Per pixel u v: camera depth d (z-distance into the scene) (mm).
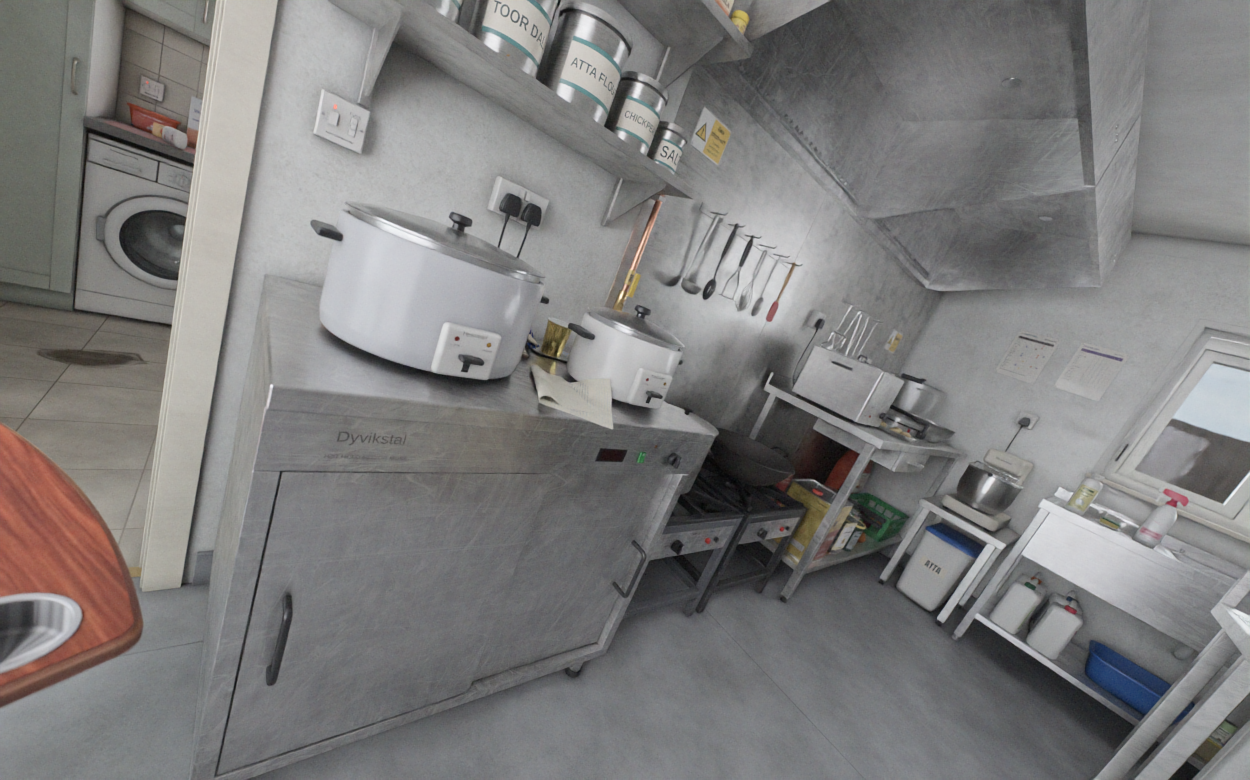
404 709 930
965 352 3085
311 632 728
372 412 618
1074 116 1589
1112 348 2578
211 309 945
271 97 874
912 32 1509
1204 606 1865
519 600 1029
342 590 728
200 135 890
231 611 636
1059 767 1784
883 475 3362
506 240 1256
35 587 423
